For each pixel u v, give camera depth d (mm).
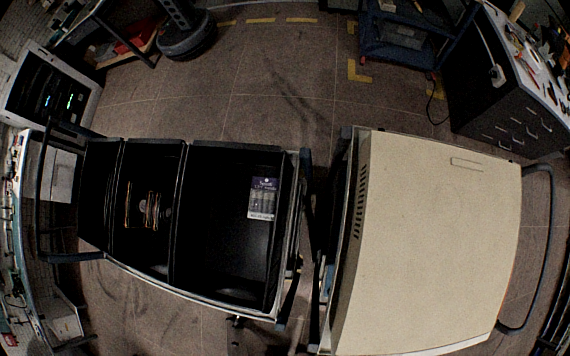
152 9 1268
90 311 1280
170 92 1384
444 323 258
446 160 296
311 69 1266
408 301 277
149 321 1194
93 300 1285
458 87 962
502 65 503
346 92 1220
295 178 572
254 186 591
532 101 437
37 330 464
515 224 255
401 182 303
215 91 1329
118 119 1439
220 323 1138
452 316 257
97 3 638
